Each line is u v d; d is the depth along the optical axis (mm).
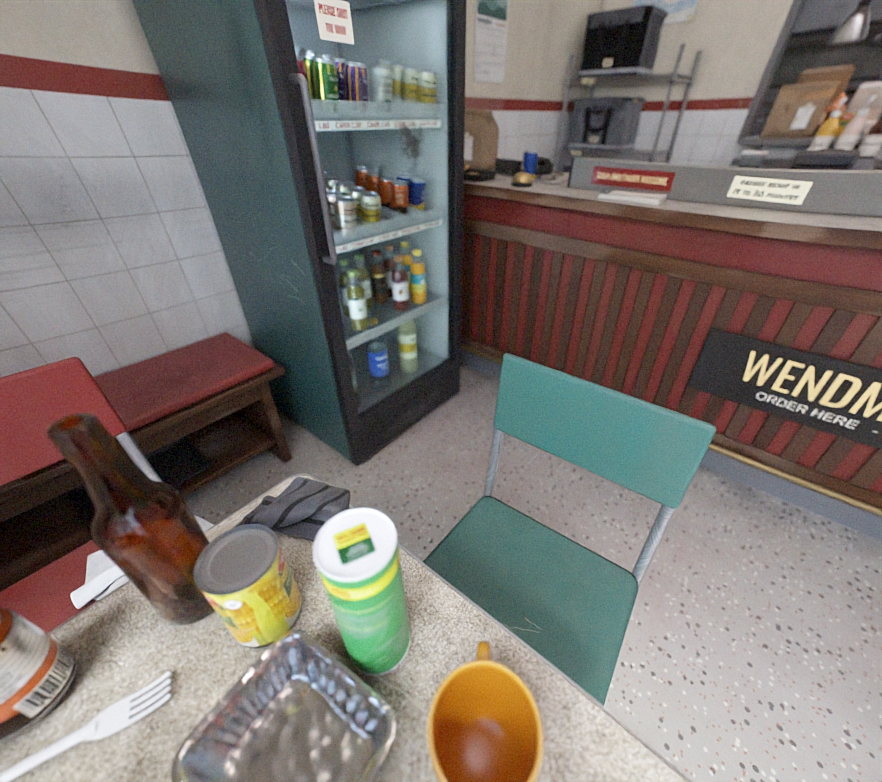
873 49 5915
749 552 1349
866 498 1331
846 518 1432
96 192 1204
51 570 768
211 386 1287
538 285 1741
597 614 704
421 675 399
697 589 1242
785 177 1220
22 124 1069
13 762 356
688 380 1524
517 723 345
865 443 1256
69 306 1248
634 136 2957
